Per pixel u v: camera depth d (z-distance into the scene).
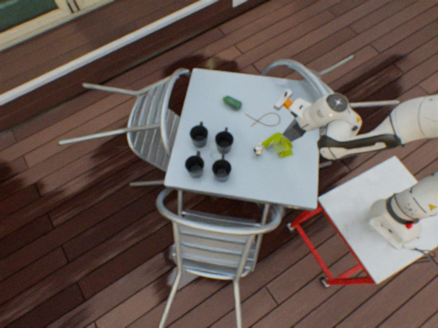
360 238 1.233
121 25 2.368
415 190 0.935
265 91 1.519
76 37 2.330
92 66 2.314
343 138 0.909
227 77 1.563
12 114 2.249
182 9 2.418
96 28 2.363
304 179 1.320
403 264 1.188
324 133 0.965
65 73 2.221
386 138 0.795
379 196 1.303
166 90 1.386
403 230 1.157
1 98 2.108
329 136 0.936
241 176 1.335
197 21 2.558
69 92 2.387
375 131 0.823
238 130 1.431
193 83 1.554
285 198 1.288
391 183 1.326
